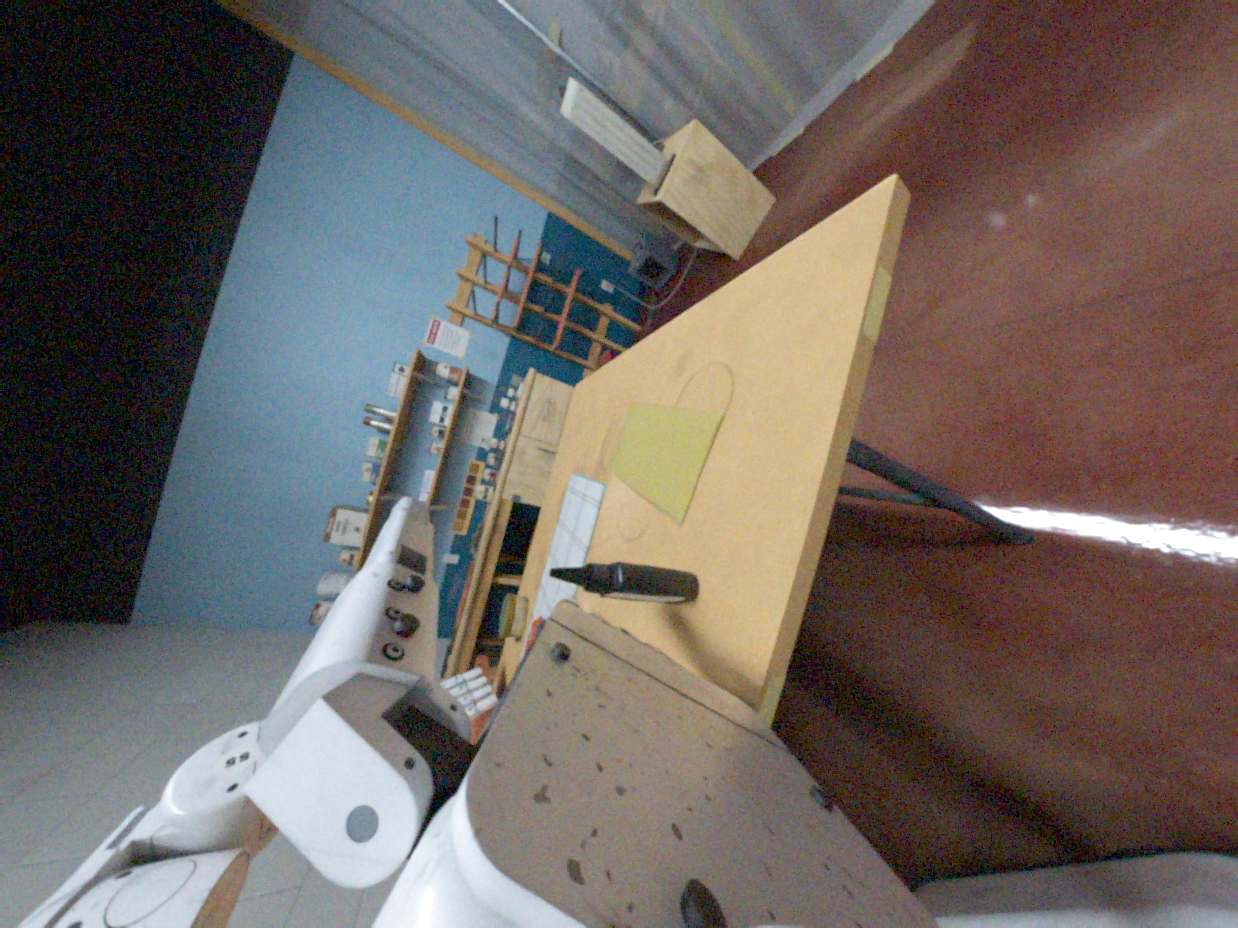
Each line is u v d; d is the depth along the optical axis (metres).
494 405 2.321
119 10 1.388
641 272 2.321
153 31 1.438
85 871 0.189
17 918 0.727
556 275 2.203
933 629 0.612
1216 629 0.373
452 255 2.094
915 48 0.960
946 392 0.690
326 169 1.770
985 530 0.582
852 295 0.186
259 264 1.699
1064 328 0.552
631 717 0.053
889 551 0.714
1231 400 0.400
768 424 0.222
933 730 0.574
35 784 0.956
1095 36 0.599
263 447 1.794
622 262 2.615
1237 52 0.453
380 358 1.992
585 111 1.164
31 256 1.366
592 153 2.407
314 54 1.674
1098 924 0.242
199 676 1.477
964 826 0.509
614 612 0.353
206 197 1.581
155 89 1.463
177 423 1.631
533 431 1.893
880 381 0.826
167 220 1.533
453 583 2.333
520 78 2.136
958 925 0.304
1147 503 0.438
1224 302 0.420
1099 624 0.448
